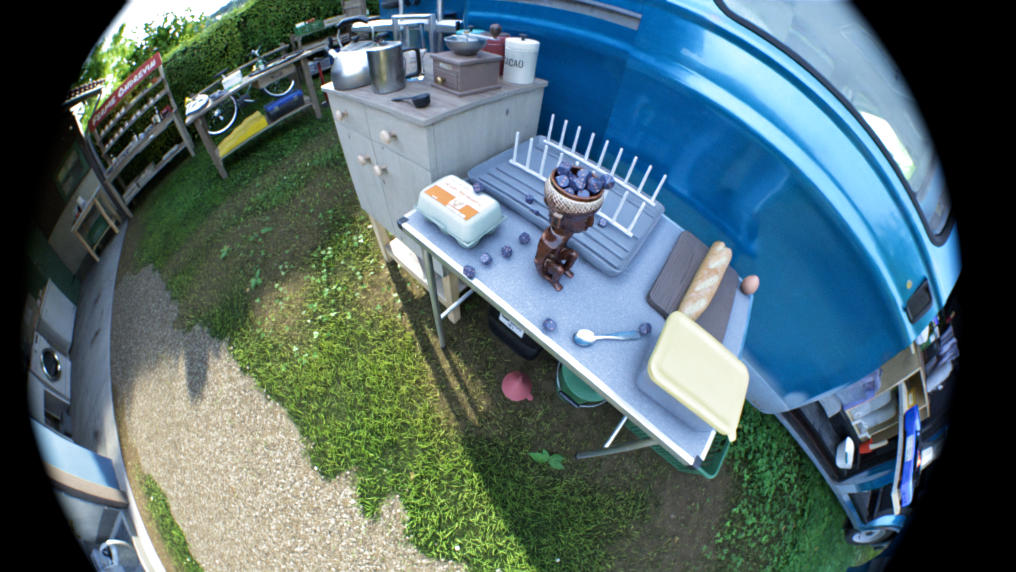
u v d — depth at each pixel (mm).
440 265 887
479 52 504
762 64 265
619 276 534
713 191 569
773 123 334
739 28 243
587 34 550
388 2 929
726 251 514
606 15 489
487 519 885
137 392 853
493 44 540
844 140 198
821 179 303
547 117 866
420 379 1120
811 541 563
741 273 633
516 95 596
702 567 714
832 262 368
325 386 1085
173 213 1656
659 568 749
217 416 936
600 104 700
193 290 1256
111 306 1088
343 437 978
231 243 1449
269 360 1110
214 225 1540
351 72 536
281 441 945
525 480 964
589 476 973
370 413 1051
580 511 904
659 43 405
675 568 737
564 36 593
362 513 854
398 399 1088
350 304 1280
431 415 1068
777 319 594
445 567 776
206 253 1405
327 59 3076
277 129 2268
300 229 1506
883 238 193
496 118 610
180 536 533
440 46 956
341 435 995
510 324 1054
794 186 376
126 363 913
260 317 1203
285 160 1883
